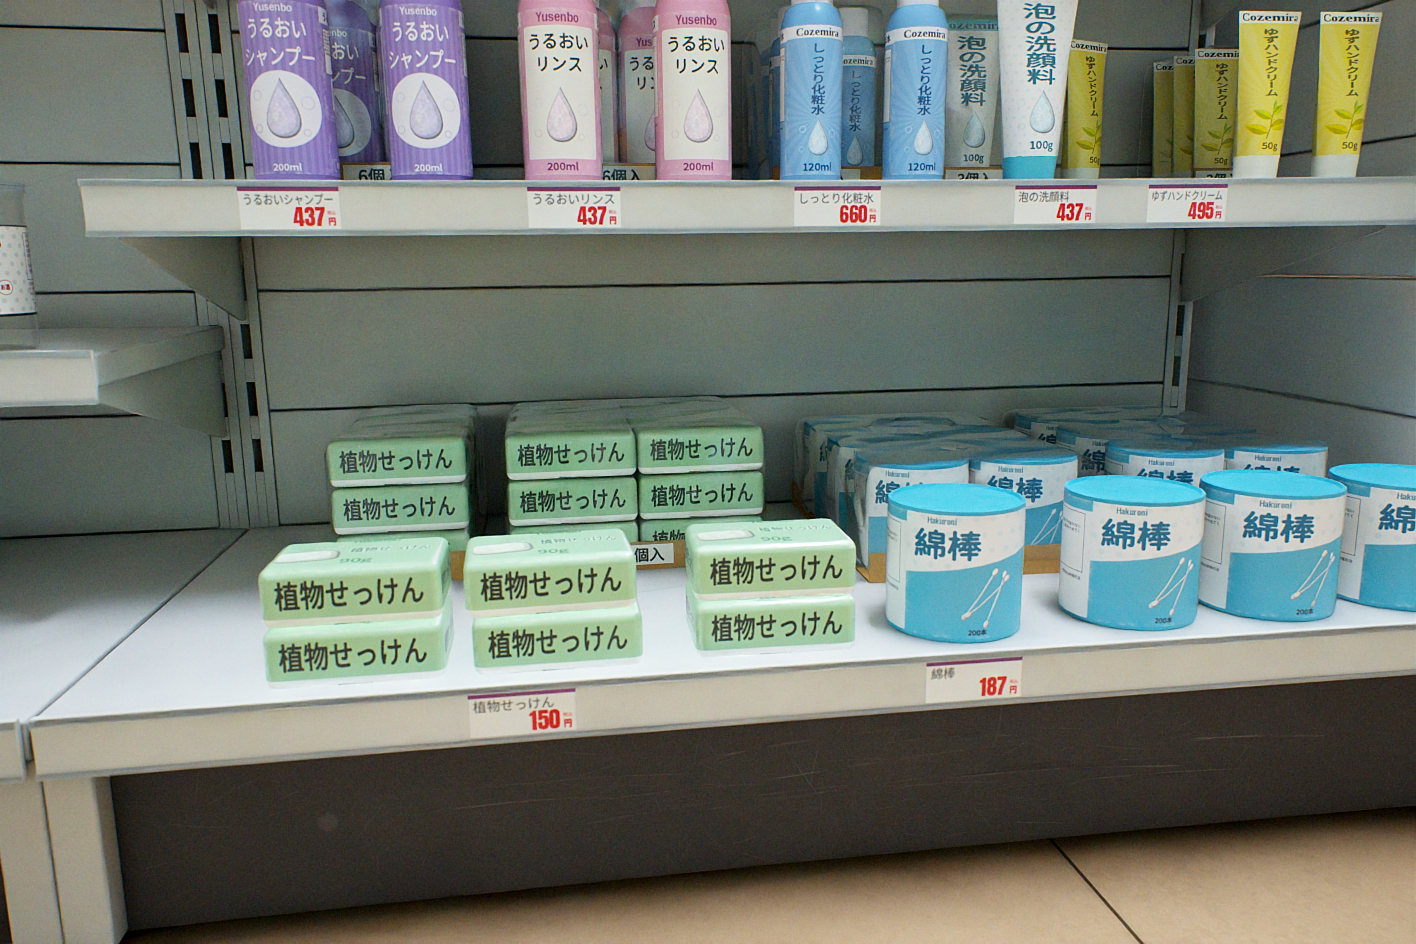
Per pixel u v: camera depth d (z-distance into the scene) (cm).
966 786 66.2
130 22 85.8
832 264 98.1
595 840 63.1
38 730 54.2
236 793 59.2
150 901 59.7
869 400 101.1
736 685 59.5
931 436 87.6
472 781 61.2
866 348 100.1
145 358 72.9
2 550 88.0
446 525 77.2
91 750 54.8
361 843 60.9
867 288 99.0
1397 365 82.1
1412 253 80.3
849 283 98.7
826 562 61.2
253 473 93.8
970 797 66.4
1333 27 75.7
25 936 57.1
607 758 62.2
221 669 61.2
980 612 63.3
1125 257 102.3
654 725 59.2
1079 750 66.9
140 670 61.2
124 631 67.9
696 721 59.6
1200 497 65.1
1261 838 69.9
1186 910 62.3
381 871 61.4
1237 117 76.3
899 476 75.4
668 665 60.8
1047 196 71.5
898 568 65.3
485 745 60.9
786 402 99.9
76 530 92.5
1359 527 69.5
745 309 97.6
